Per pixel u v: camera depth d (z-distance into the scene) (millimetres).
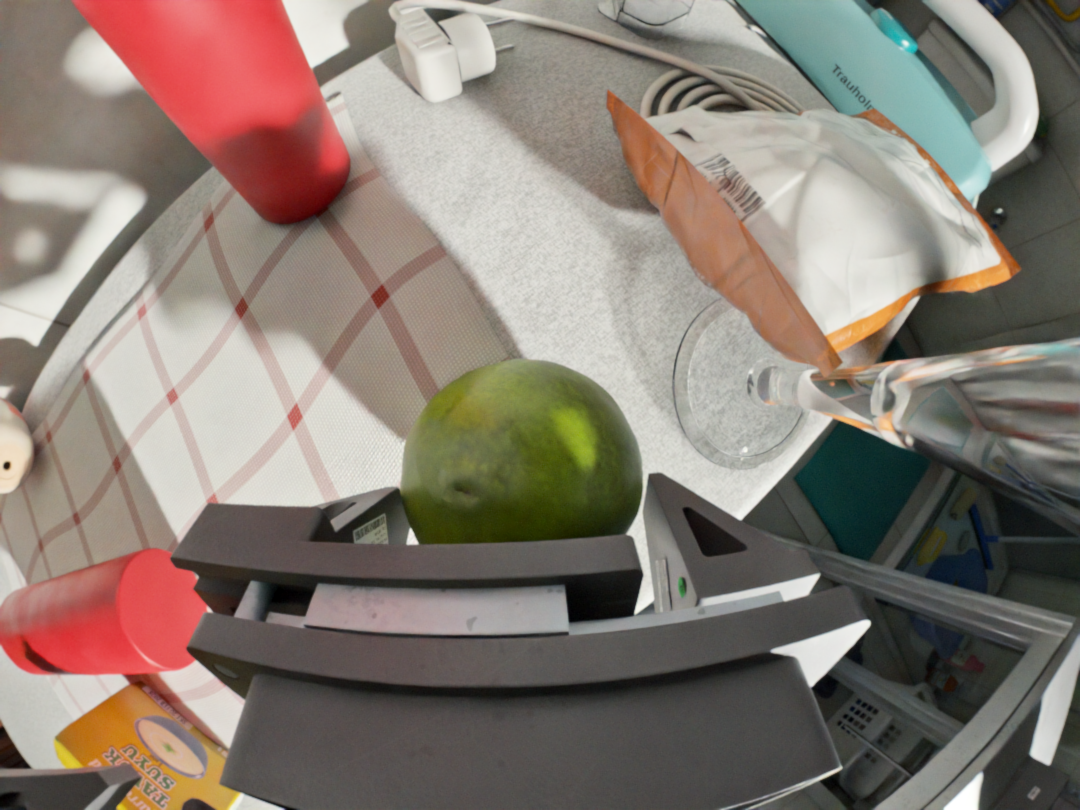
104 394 151
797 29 189
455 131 176
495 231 171
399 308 165
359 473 158
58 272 155
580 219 174
